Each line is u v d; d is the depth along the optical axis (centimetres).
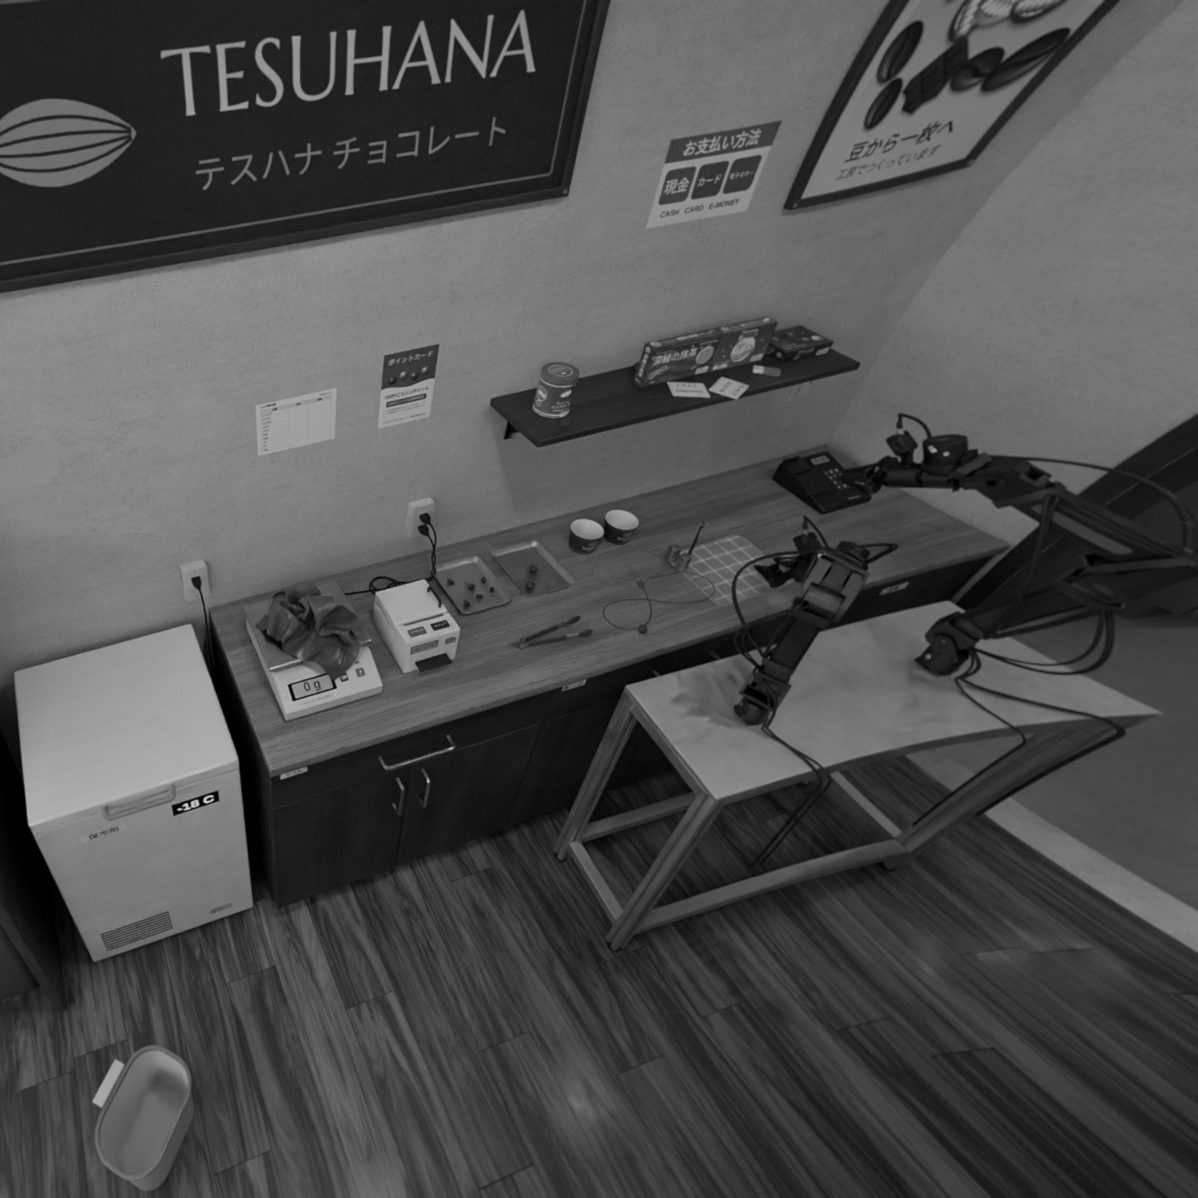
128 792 176.6
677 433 236.3
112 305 155.5
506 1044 207.3
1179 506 156.3
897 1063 206.3
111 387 166.7
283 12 131.5
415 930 230.9
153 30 127.2
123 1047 211.0
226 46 132.0
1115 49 196.8
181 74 132.6
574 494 239.3
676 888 236.3
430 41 141.8
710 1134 193.8
